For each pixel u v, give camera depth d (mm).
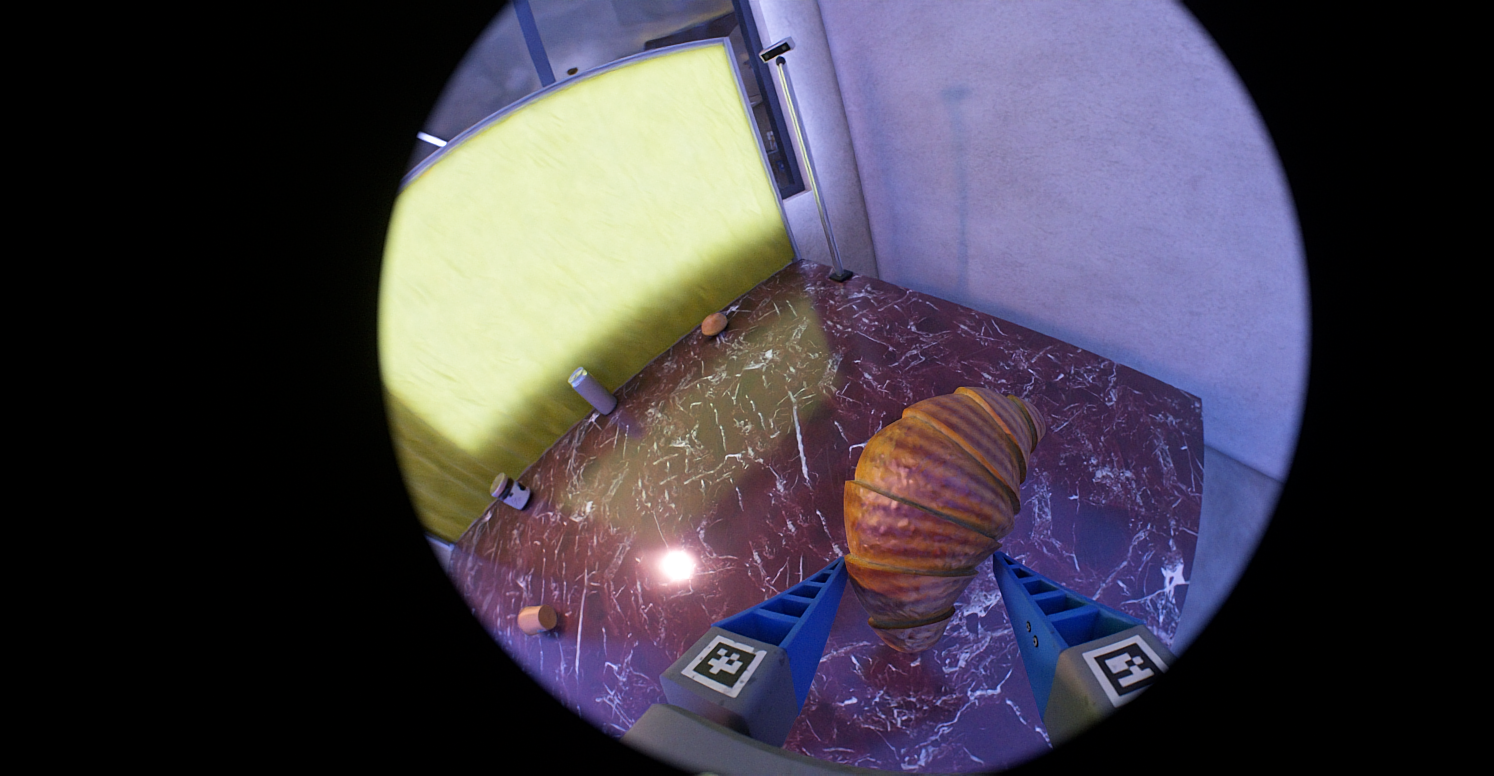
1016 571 73
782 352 683
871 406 505
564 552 332
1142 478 255
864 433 466
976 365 513
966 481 84
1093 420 353
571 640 196
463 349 354
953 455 92
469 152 250
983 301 1311
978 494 81
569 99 382
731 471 457
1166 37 232
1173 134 372
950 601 72
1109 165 572
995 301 1254
